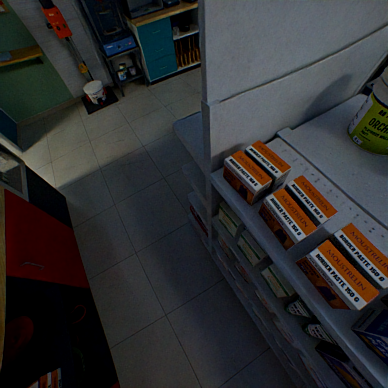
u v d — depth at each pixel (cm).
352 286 35.3
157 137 246.5
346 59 57.0
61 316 108.6
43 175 236.1
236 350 130.9
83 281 146.9
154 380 126.6
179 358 131.7
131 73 295.4
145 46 258.9
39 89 276.1
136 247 177.5
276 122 63.6
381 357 35.7
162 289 157.4
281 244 49.1
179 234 180.0
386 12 52.6
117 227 189.2
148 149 237.3
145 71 299.7
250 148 55.1
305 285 43.8
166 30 256.7
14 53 231.7
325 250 39.2
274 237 50.4
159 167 221.2
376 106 53.0
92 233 188.5
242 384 121.3
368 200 52.1
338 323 39.3
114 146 246.9
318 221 42.9
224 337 135.8
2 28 224.9
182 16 295.5
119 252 176.4
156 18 238.6
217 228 89.8
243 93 46.4
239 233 84.1
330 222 50.7
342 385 58.8
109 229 189.0
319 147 64.1
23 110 284.6
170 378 126.3
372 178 56.1
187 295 153.4
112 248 178.9
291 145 65.0
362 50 58.0
